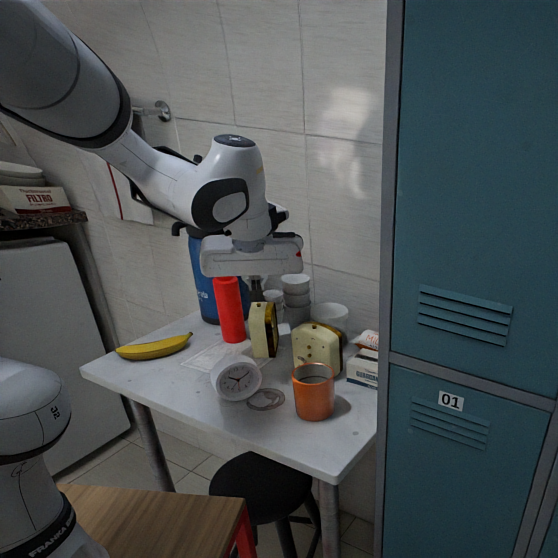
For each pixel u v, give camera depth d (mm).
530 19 444
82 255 1556
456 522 844
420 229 598
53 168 1427
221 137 768
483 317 618
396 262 635
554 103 471
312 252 1182
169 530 762
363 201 1056
